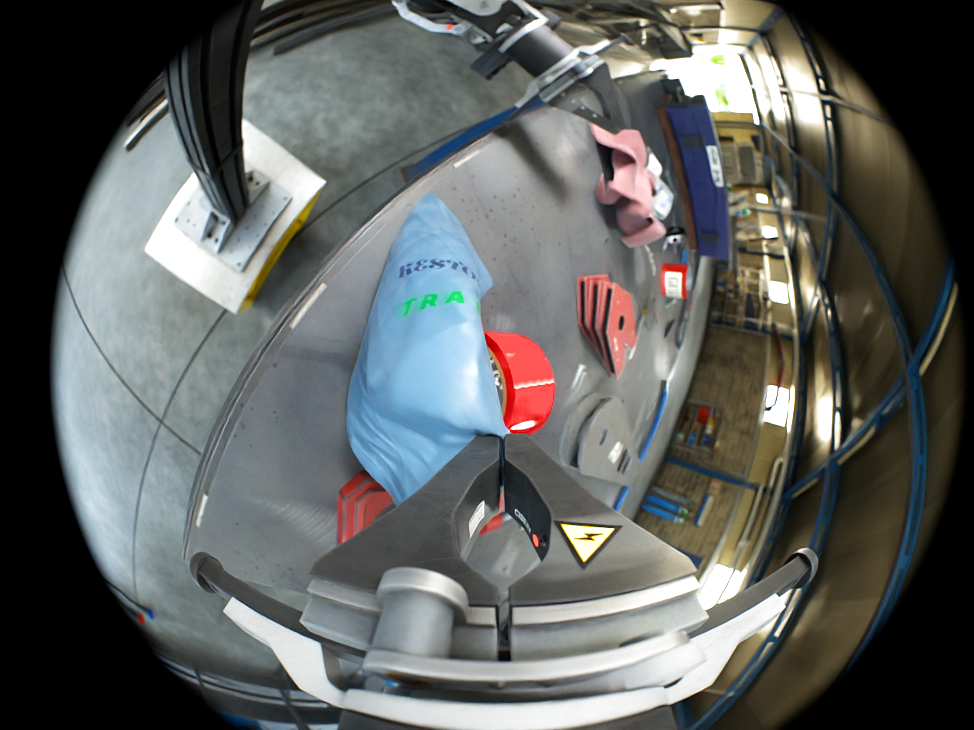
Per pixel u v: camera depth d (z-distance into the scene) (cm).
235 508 13.6
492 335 21.8
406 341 13.5
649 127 54.0
